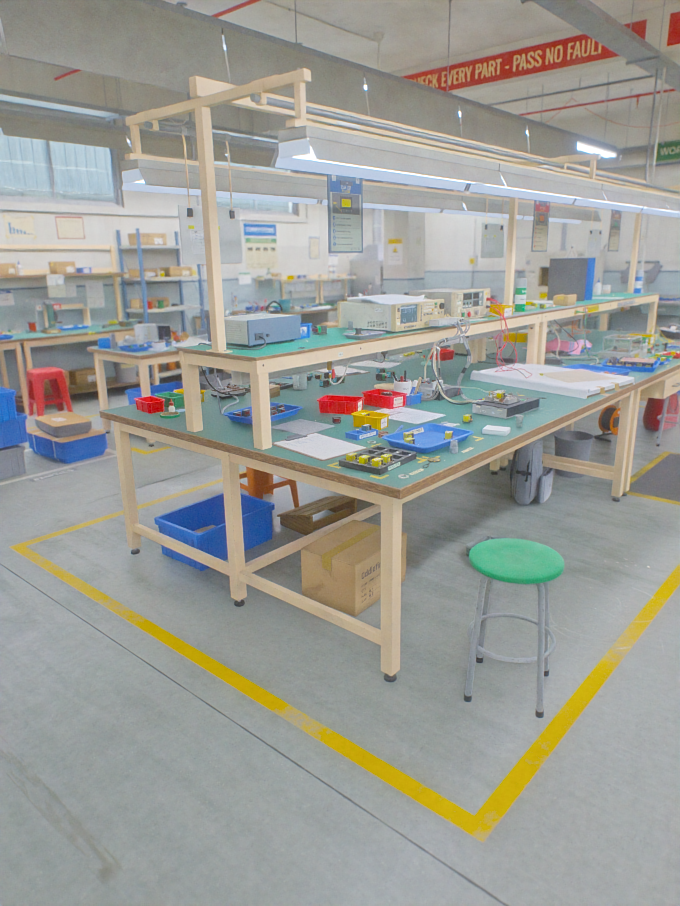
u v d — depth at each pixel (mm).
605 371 3851
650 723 2075
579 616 2695
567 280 4935
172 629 2649
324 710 2159
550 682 2282
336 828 1711
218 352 2477
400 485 2046
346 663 2408
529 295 9968
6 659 2466
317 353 2583
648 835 1675
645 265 9567
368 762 1932
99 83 7118
